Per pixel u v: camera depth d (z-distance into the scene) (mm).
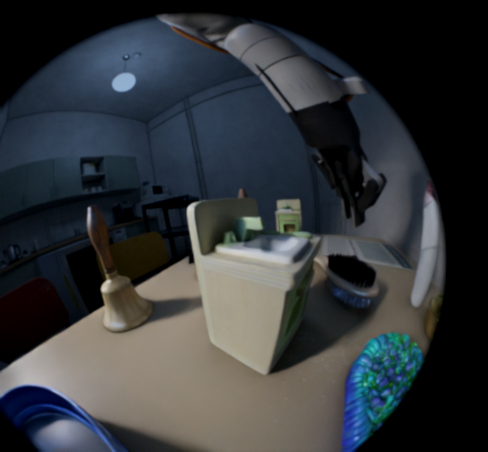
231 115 1695
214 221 107
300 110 66
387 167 146
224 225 114
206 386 93
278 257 69
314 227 1763
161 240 797
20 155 694
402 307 56
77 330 168
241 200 123
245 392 81
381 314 79
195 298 224
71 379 87
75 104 973
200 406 76
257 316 81
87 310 704
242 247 92
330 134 65
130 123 2176
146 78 1066
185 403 79
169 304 219
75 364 108
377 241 262
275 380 83
